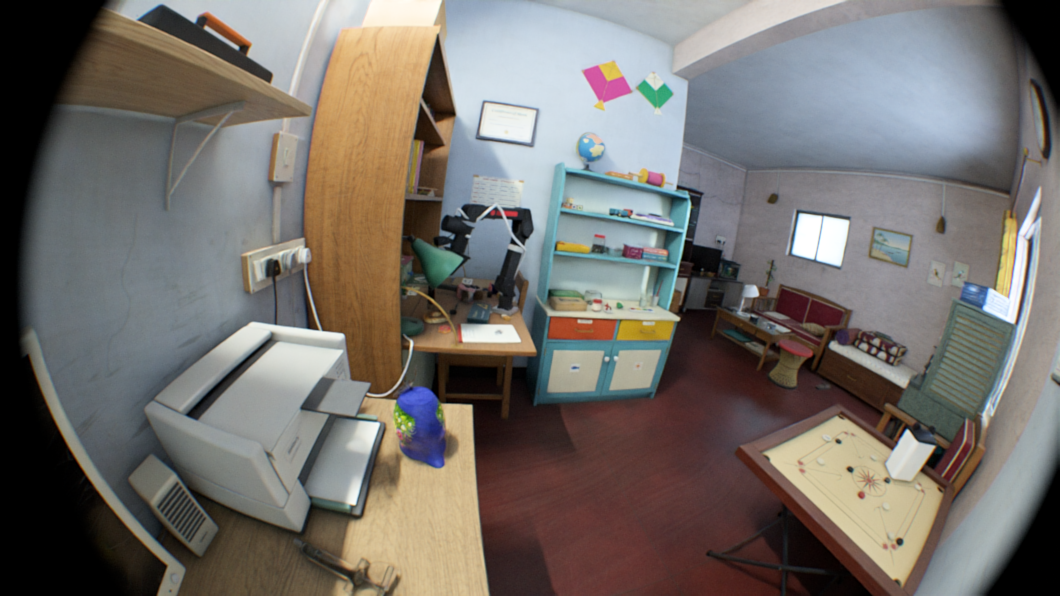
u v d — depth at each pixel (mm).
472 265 1836
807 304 3271
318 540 243
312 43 458
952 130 690
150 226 172
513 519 1000
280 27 311
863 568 214
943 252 1422
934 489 299
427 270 921
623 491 1210
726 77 1904
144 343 163
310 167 653
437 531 335
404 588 225
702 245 4722
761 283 4276
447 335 1015
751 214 4506
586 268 1997
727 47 1206
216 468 178
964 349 553
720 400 2079
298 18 350
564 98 1664
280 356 413
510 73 1544
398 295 825
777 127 2496
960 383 536
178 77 86
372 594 198
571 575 761
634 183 1707
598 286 2055
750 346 2868
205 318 326
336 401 360
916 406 795
